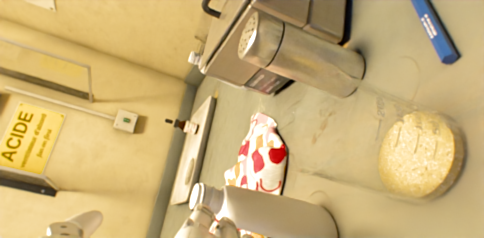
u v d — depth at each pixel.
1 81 1.122
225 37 0.438
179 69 1.289
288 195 0.413
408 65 0.287
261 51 0.313
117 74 1.277
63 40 1.236
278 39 0.312
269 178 0.424
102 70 1.259
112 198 1.150
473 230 0.197
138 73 1.309
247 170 0.489
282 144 0.455
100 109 1.217
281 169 0.429
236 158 0.640
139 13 1.007
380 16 0.346
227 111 0.808
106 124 1.210
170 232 1.011
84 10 1.043
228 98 0.837
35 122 1.124
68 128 1.159
